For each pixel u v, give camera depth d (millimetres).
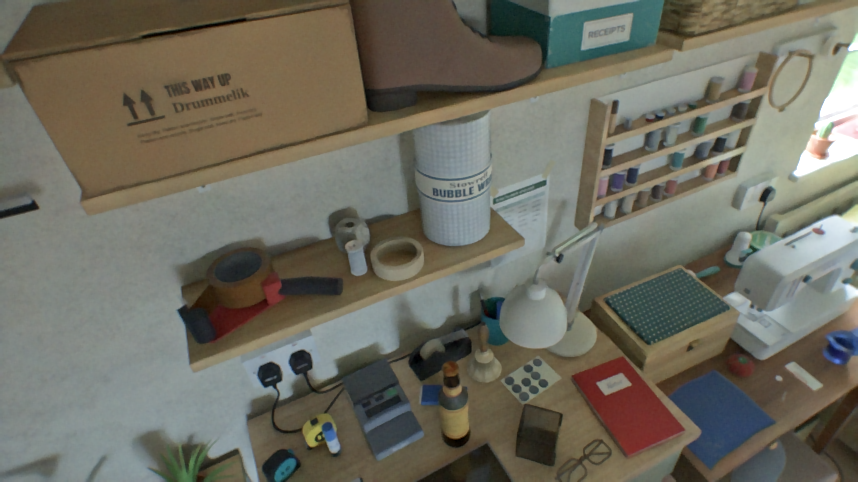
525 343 979
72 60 455
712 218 1639
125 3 572
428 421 1090
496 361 1188
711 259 1695
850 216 1787
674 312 1284
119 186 530
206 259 882
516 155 1090
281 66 544
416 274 877
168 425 1045
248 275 810
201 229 848
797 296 1440
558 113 1081
